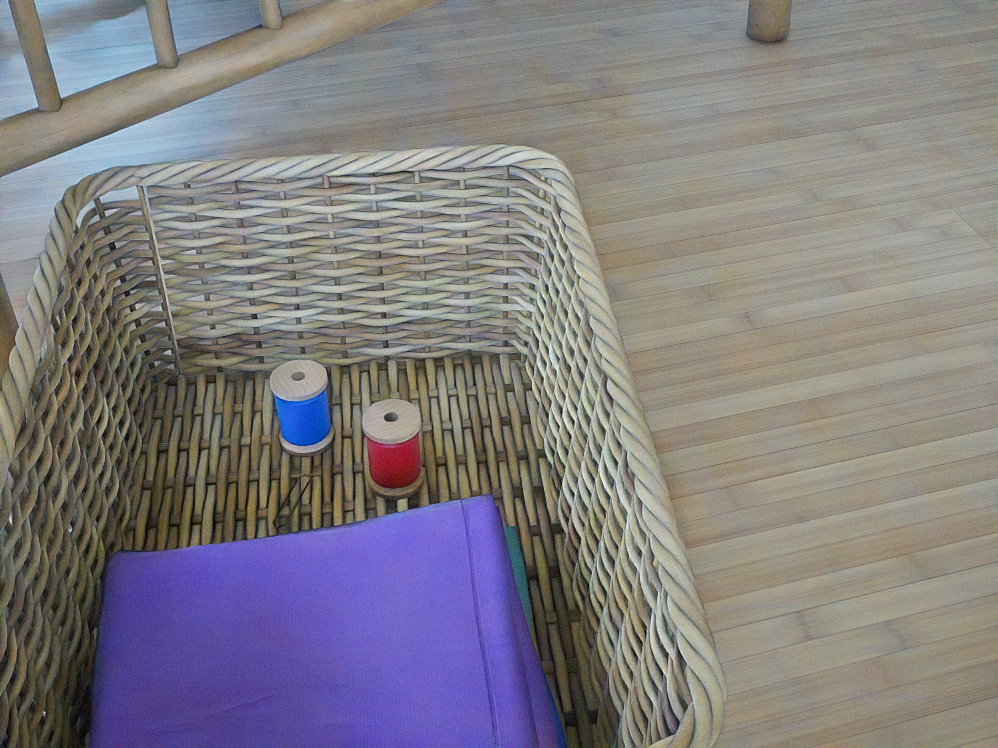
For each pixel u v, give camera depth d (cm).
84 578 50.3
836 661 52.4
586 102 90.4
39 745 43.9
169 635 46.7
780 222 78.2
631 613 44.1
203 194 59.8
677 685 38.6
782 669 52.1
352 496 59.2
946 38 98.2
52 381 50.7
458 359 66.9
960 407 64.7
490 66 94.8
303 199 60.6
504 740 43.2
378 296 64.1
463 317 65.4
